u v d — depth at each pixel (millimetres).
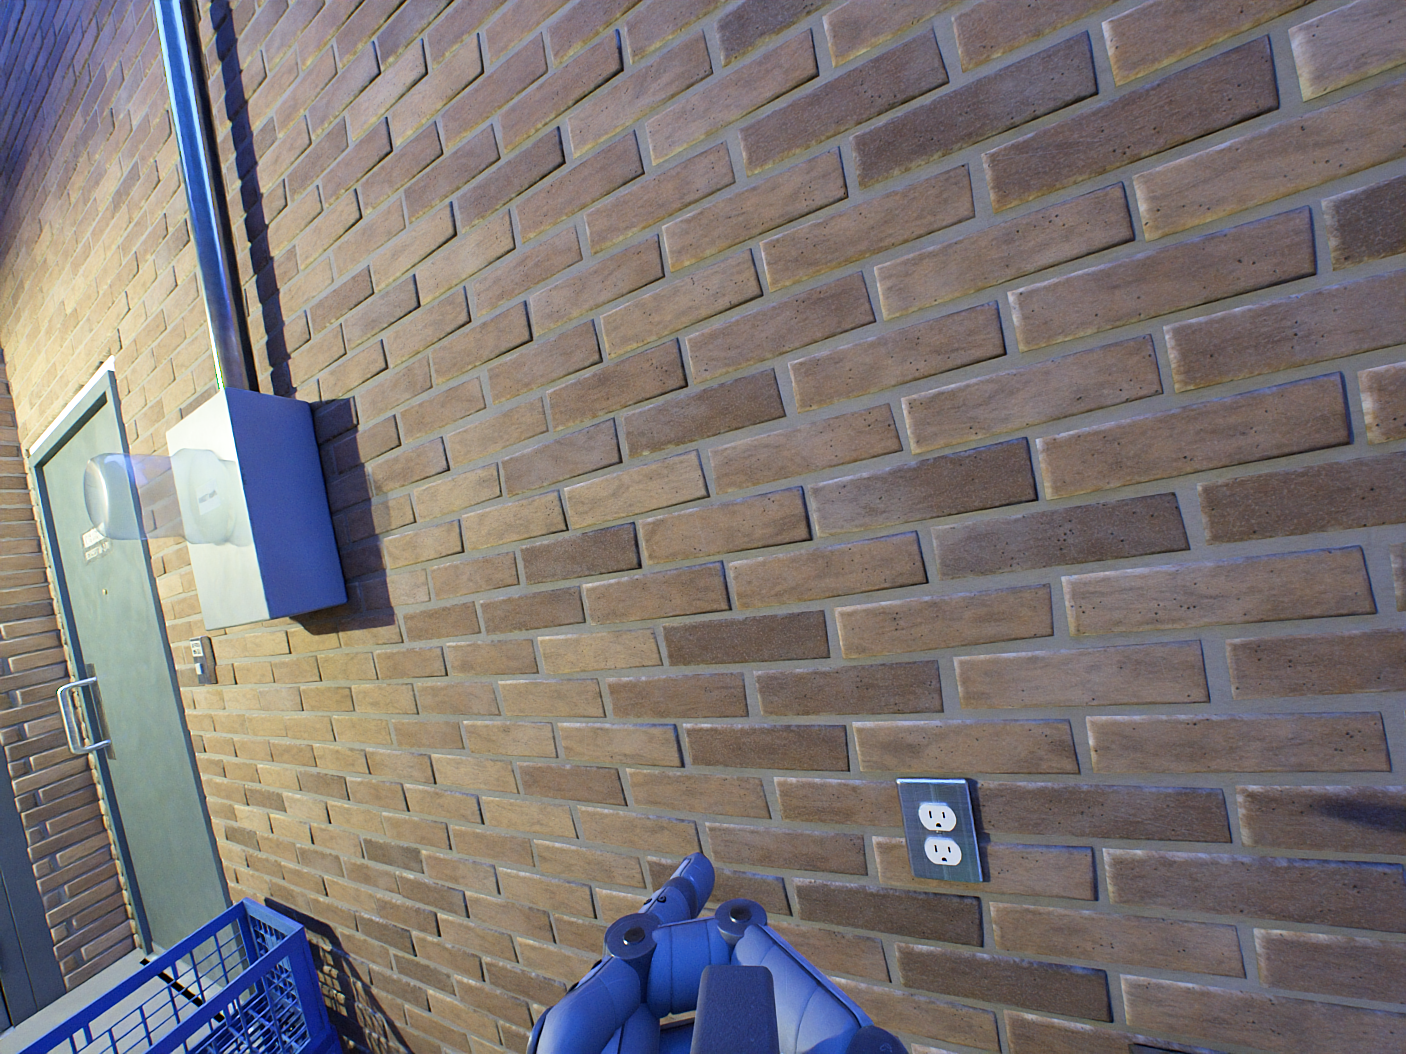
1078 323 277
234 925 947
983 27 280
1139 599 279
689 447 394
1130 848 294
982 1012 340
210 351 727
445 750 570
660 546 411
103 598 1116
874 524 339
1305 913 257
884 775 355
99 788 1273
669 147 373
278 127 591
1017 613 308
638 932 98
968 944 338
